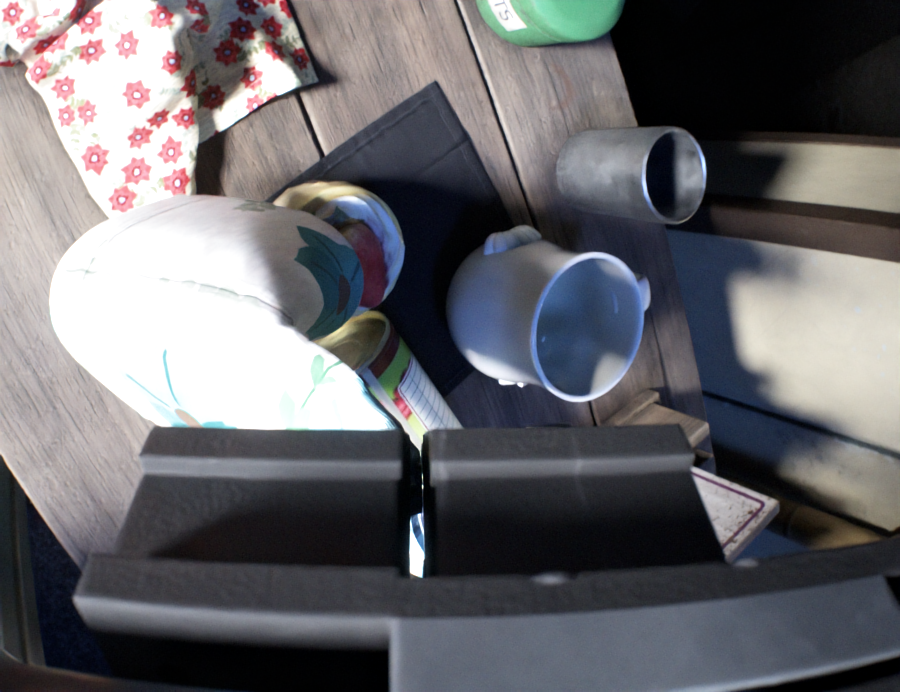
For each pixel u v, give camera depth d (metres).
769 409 0.784
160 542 0.060
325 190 0.395
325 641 0.052
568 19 0.426
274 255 0.278
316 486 0.068
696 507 0.065
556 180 0.519
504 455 0.069
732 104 1.783
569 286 0.484
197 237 0.286
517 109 0.491
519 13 0.433
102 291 0.273
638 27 1.308
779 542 0.873
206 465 0.067
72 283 0.283
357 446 0.070
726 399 0.846
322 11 0.408
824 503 0.768
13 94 0.329
